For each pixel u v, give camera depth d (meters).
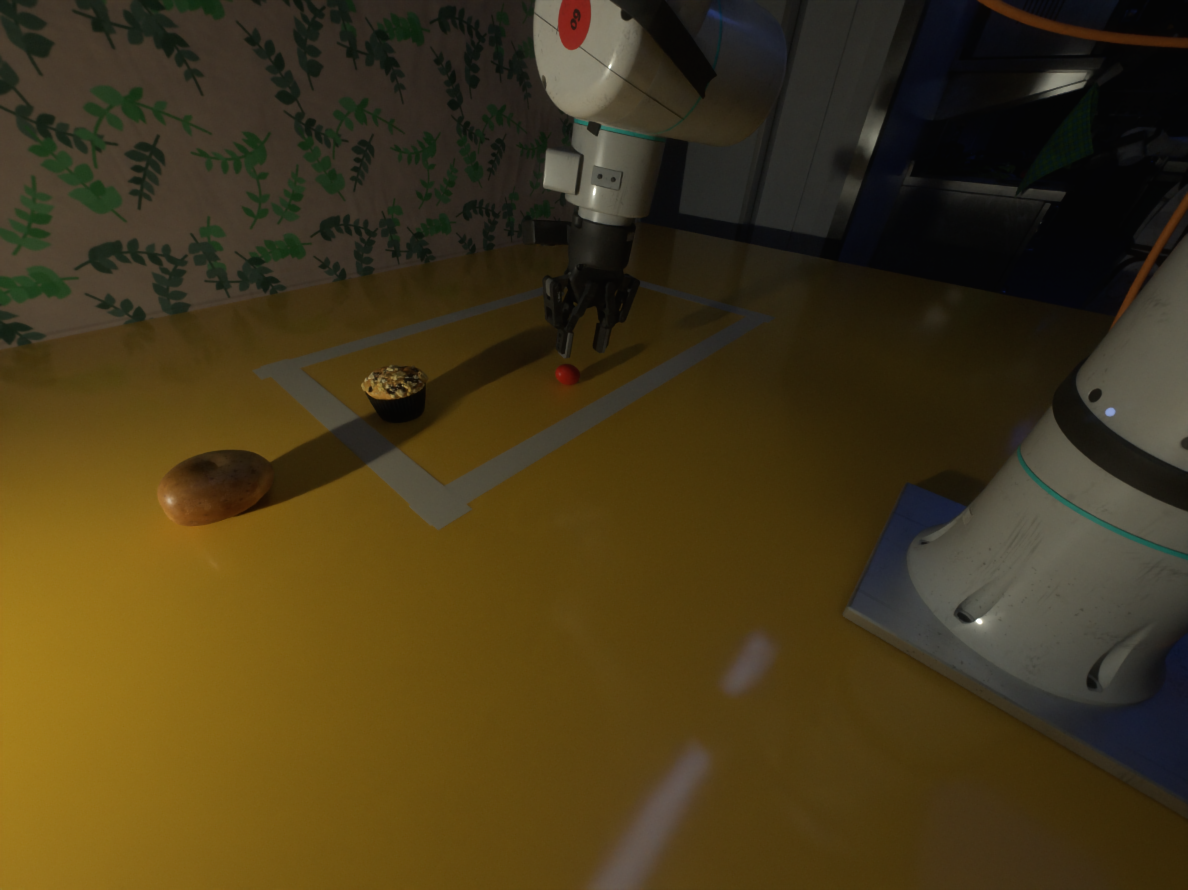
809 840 0.242
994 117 3.209
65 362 0.633
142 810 0.242
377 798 0.250
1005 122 6.257
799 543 0.411
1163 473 0.225
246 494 0.392
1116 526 0.250
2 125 0.580
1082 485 0.259
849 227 1.736
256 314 0.796
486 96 1.028
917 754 0.277
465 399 0.592
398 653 0.316
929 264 2.124
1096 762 0.273
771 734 0.283
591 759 0.269
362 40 0.817
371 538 0.398
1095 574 0.264
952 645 0.321
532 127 1.148
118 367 0.627
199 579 0.358
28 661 0.303
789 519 0.435
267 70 0.741
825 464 0.507
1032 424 0.592
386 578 0.365
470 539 0.401
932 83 1.740
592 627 0.337
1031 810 0.256
